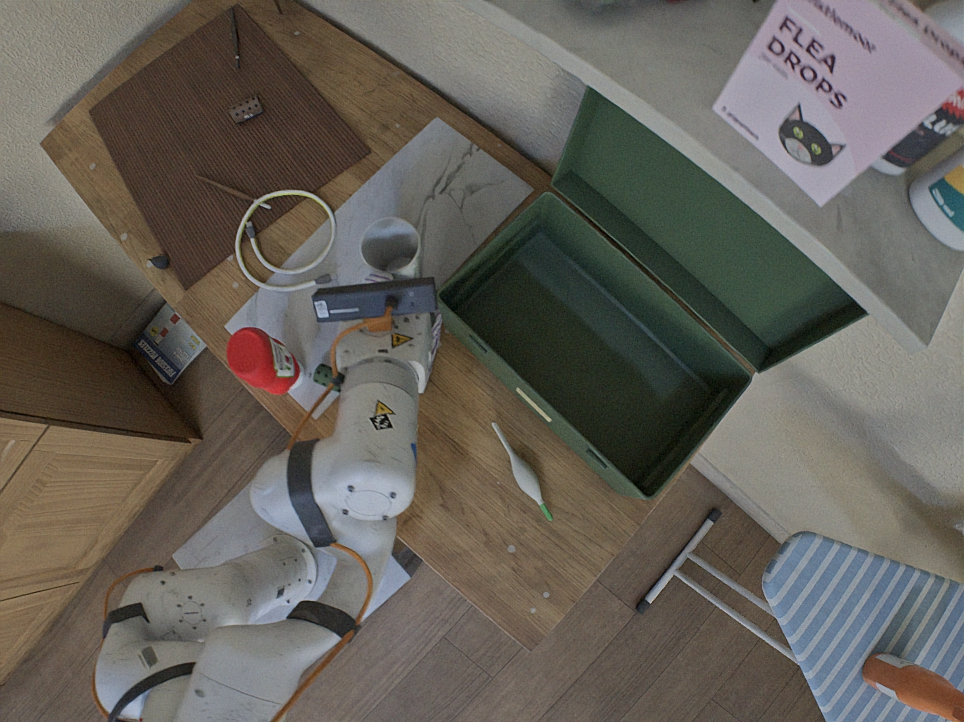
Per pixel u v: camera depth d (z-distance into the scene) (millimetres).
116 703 447
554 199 668
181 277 770
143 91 850
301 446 434
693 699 1352
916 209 292
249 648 352
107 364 1332
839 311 501
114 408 1161
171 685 456
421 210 792
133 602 547
